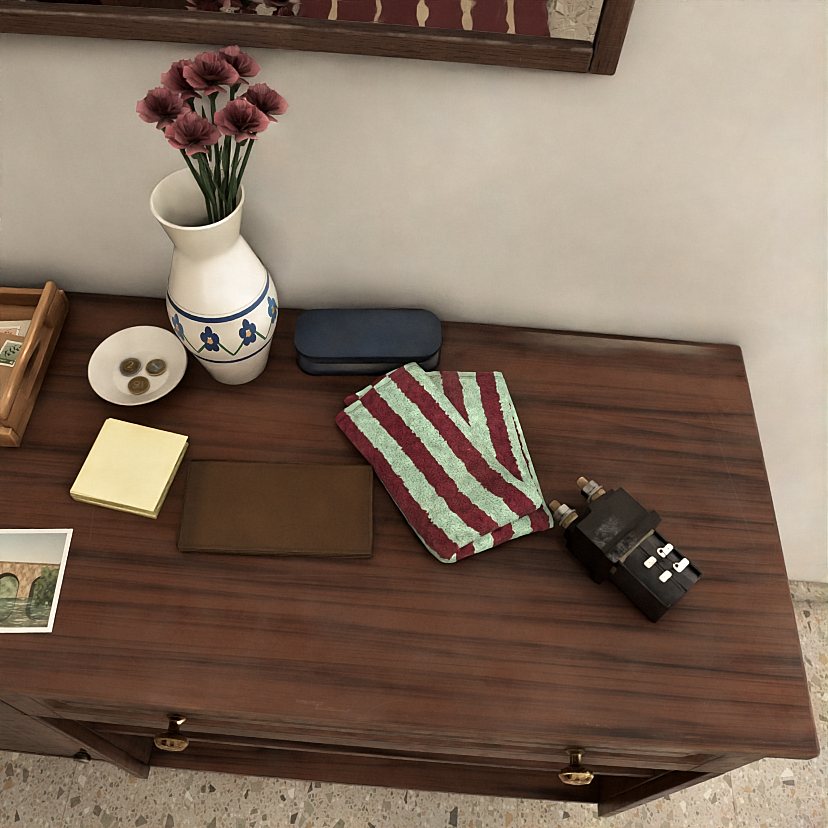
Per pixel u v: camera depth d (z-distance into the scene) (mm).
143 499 763
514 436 818
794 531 1344
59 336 889
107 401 843
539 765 1011
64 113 716
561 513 750
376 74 662
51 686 676
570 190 753
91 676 683
